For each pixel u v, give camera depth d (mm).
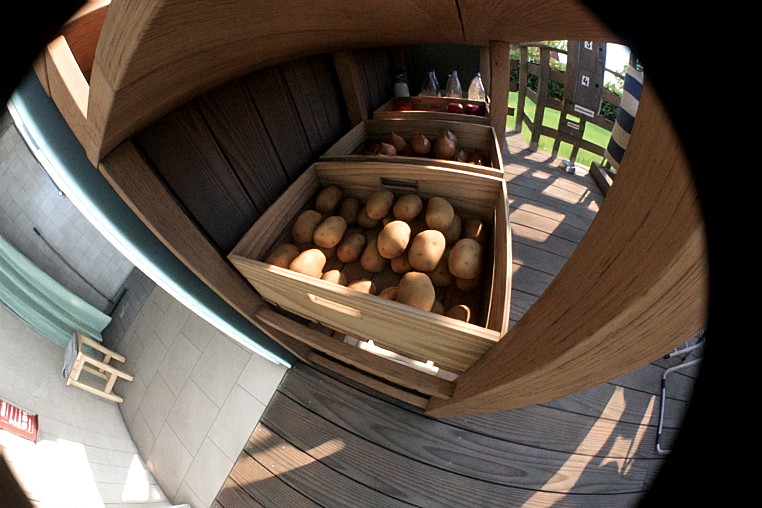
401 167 427
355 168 485
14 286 430
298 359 875
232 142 411
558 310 85
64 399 514
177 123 289
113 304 1577
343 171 508
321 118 631
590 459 285
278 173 563
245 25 68
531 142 1259
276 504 544
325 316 397
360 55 675
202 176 382
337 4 73
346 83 593
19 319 456
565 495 261
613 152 597
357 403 718
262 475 621
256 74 375
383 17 124
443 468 511
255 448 690
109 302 1540
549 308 96
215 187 418
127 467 553
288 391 803
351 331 399
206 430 764
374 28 187
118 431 728
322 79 562
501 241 289
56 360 650
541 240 847
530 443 445
